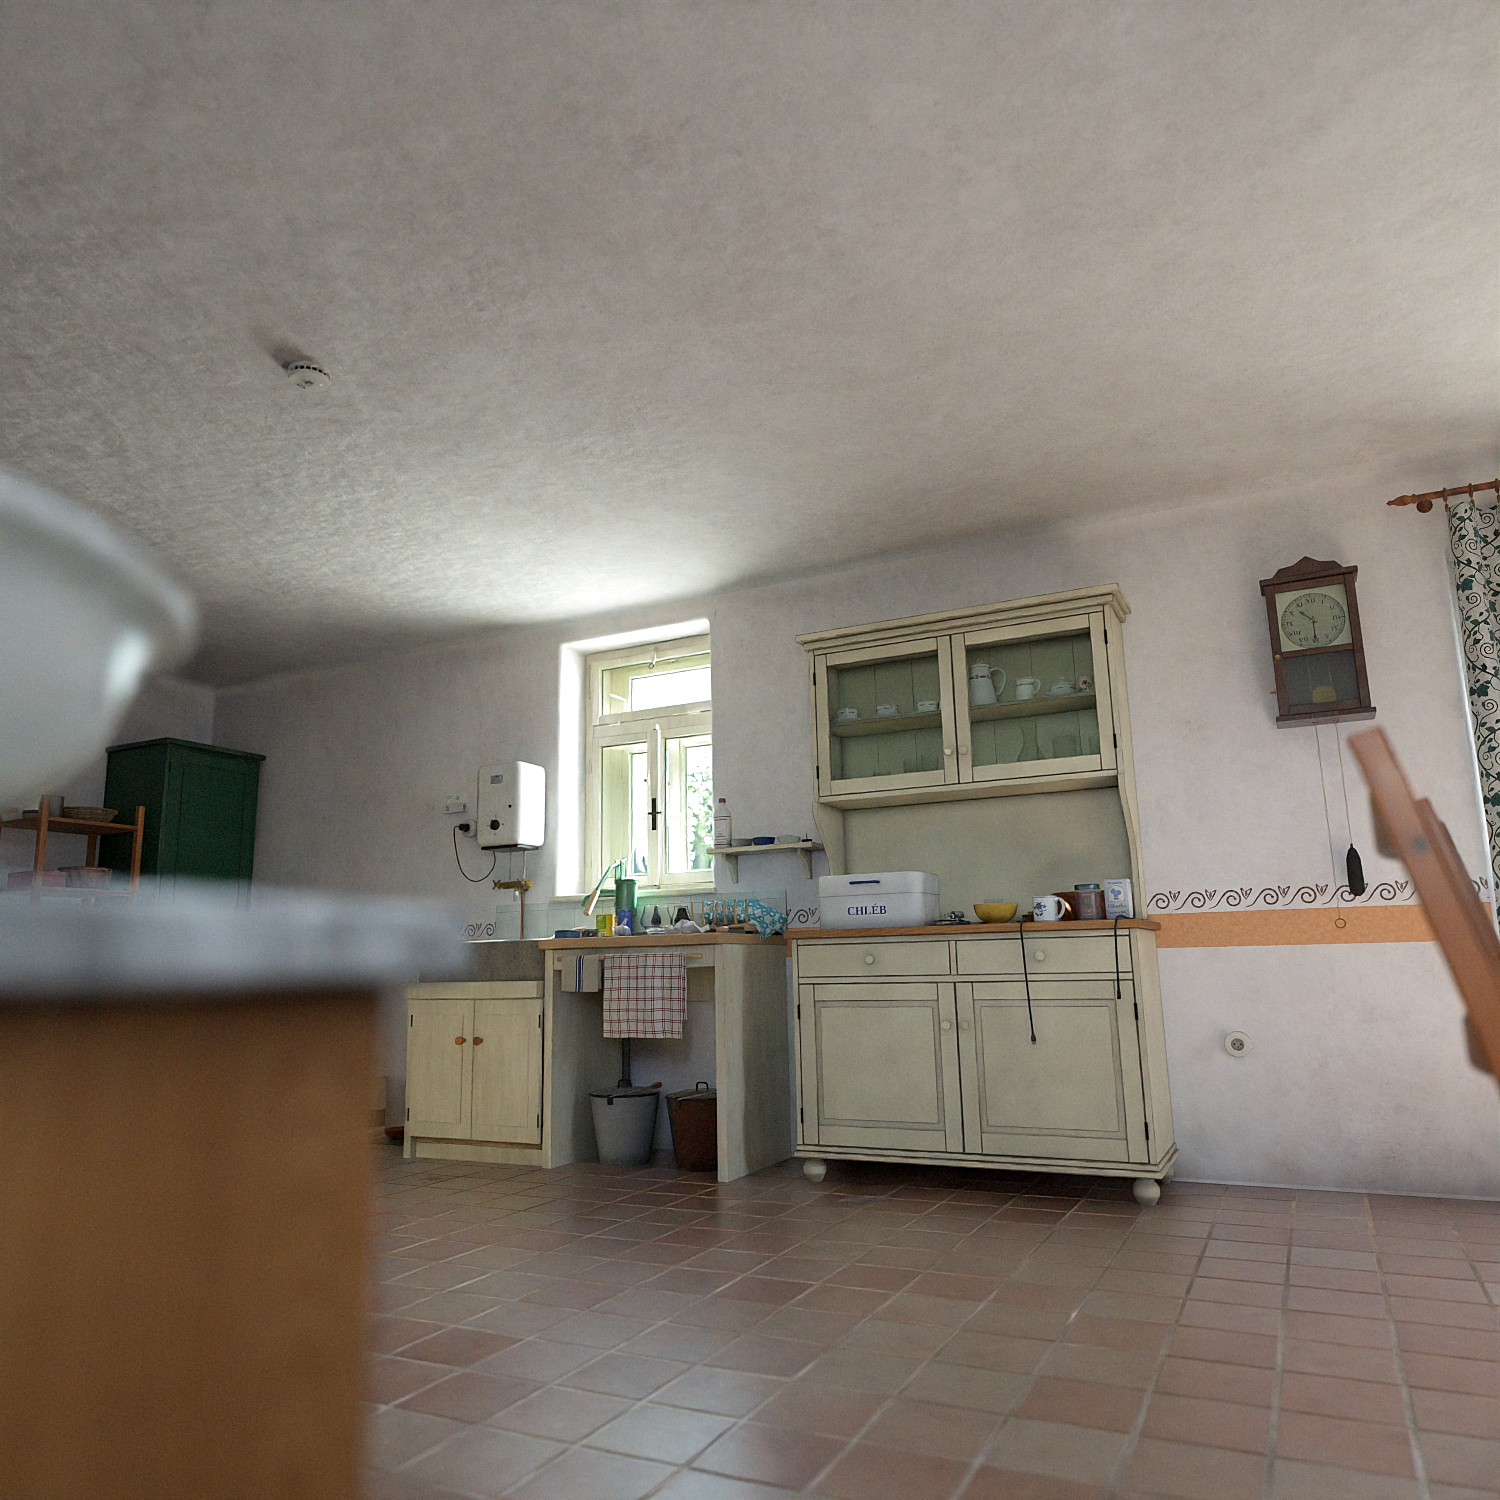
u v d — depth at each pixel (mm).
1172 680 4007
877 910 3957
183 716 6212
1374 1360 2045
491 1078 4362
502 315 2830
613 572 4676
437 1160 4449
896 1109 3732
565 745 5253
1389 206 2487
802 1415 1850
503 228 2499
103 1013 318
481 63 2044
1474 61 2087
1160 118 2213
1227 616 3957
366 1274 393
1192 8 1958
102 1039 317
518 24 1962
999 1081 3594
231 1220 348
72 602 401
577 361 3051
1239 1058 3709
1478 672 3479
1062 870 4059
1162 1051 3721
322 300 2751
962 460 3701
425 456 3592
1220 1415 1814
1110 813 4015
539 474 3740
